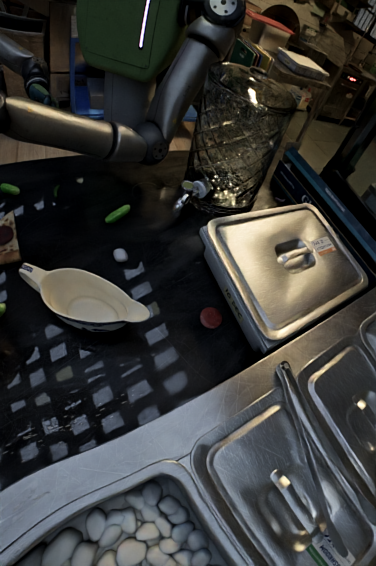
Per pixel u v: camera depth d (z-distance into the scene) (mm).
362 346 443
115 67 550
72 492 171
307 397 346
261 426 298
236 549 199
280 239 572
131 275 470
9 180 441
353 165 903
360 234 694
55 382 309
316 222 669
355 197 871
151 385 377
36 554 160
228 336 487
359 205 866
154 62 564
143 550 187
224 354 463
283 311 462
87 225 484
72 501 165
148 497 226
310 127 3725
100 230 492
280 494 268
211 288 533
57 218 459
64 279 359
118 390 350
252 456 272
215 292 532
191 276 529
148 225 554
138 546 187
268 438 292
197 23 500
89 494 176
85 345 363
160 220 577
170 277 506
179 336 446
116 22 477
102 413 319
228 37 540
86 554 167
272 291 478
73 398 310
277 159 973
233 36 553
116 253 467
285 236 585
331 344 423
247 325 450
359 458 318
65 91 1773
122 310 400
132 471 213
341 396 368
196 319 479
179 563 194
